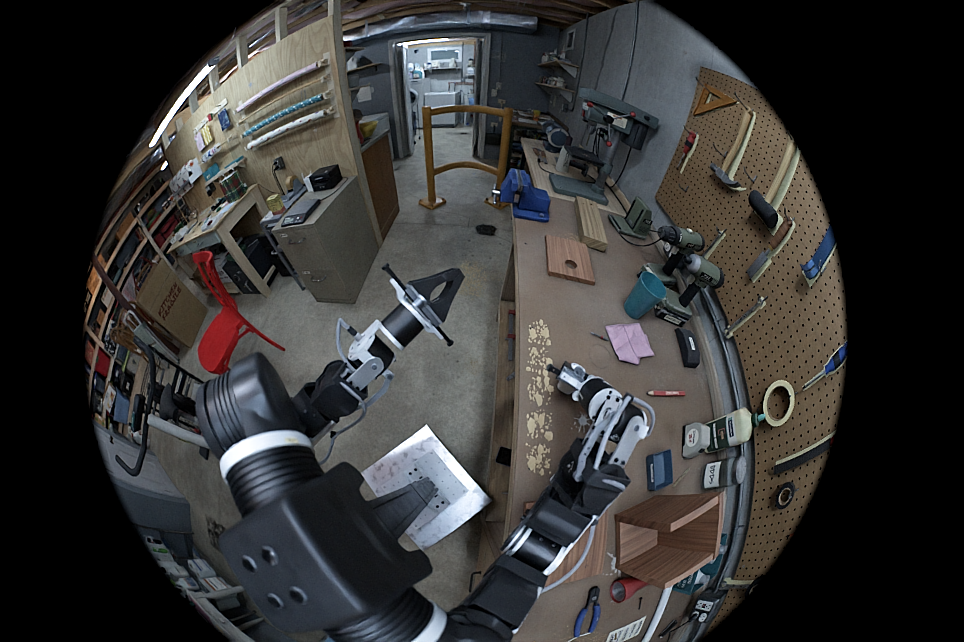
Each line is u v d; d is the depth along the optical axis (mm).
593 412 303
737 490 229
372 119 2059
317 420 322
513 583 159
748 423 242
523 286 600
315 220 1035
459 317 1625
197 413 107
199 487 803
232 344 1012
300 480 130
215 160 834
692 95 234
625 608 193
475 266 1859
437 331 407
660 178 652
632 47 323
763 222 199
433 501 690
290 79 519
